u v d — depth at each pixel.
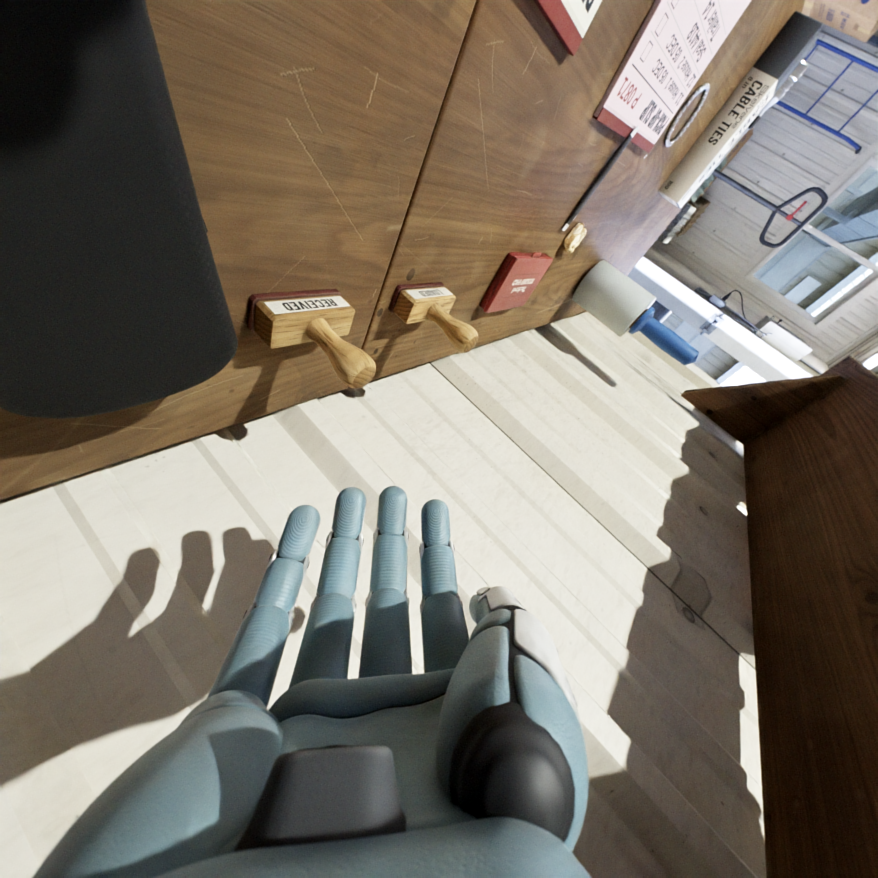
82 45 0.077
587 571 0.358
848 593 0.324
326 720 0.076
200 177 0.144
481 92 0.211
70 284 0.105
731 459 0.708
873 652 0.272
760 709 0.304
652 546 0.402
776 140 3.181
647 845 0.226
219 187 0.152
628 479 0.508
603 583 0.357
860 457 0.449
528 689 0.057
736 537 0.534
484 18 0.180
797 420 0.652
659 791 0.233
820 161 3.079
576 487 0.425
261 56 0.131
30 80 0.076
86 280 0.107
